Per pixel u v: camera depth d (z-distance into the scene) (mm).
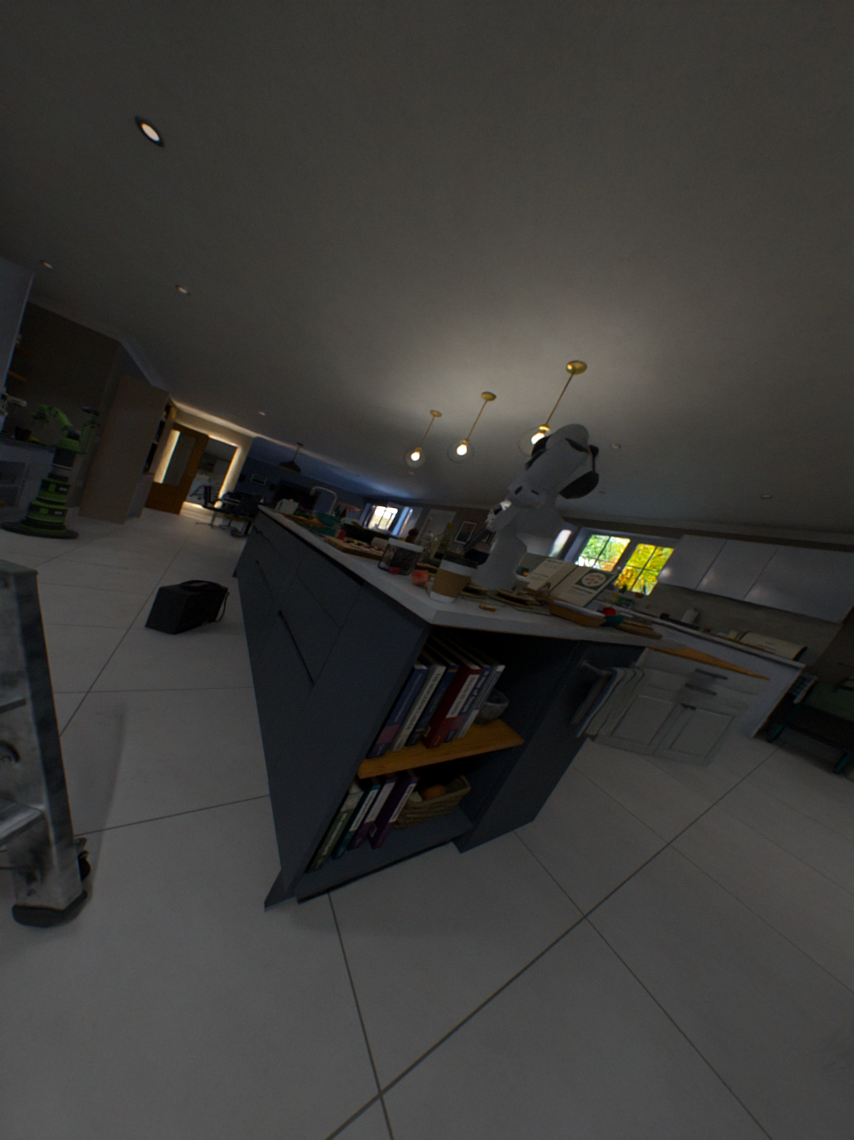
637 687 914
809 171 780
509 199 1023
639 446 2387
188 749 992
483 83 790
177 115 1057
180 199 1380
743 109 716
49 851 528
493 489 5205
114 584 2071
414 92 841
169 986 528
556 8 657
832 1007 786
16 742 508
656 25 644
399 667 552
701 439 2061
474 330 1663
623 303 1270
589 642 807
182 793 851
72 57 980
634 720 1781
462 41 734
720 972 792
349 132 968
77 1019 474
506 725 887
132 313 2605
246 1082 462
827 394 1425
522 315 1475
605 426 2242
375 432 3946
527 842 1009
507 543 1081
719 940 872
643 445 2355
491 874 873
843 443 1714
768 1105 589
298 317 1997
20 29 948
